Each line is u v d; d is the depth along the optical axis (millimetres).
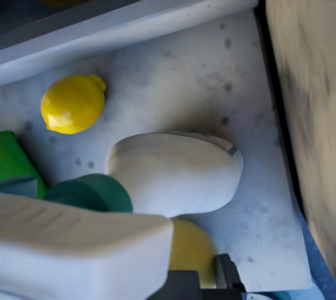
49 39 304
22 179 137
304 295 1054
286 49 212
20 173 339
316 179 194
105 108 354
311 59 139
